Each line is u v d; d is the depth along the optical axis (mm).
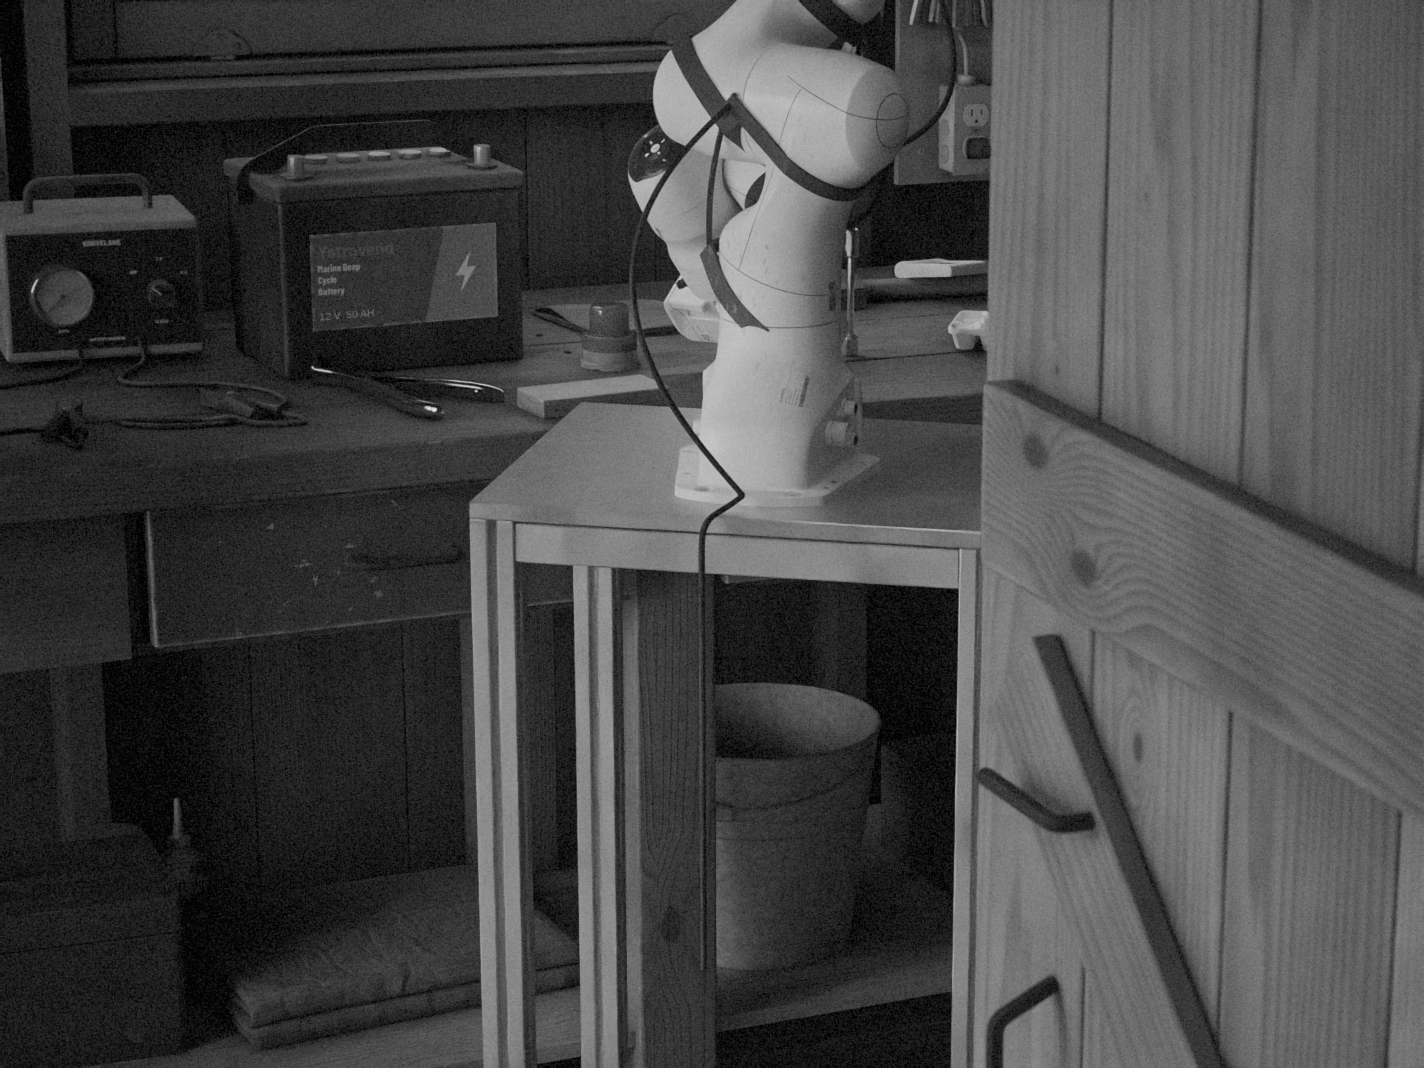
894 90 3176
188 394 3630
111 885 3713
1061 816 2179
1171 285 2063
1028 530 2213
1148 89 2059
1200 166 2017
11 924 3625
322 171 3723
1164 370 2082
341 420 3553
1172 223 2053
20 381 3632
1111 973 2190
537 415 3597
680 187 3544
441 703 4370
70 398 3594
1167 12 2029
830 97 3152
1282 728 1966
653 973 3819
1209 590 2020
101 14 3921
